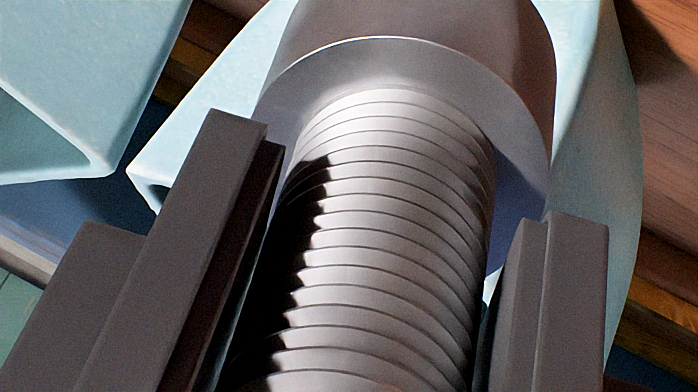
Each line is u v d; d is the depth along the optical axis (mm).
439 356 116
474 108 142
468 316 123
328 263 121
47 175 349
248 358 115
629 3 339
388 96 141
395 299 117
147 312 105
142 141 473
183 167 120
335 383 108
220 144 124
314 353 111
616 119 327
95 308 116
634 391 124
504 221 149
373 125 137
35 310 114
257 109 146
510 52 145
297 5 159
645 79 363
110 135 324
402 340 115
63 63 319
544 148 143
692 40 339
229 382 113
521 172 145
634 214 348
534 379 110
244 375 112
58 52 319
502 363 114
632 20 344
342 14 145
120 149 327
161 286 108
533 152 144
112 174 468
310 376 108
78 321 115
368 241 123
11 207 461
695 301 425
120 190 466
